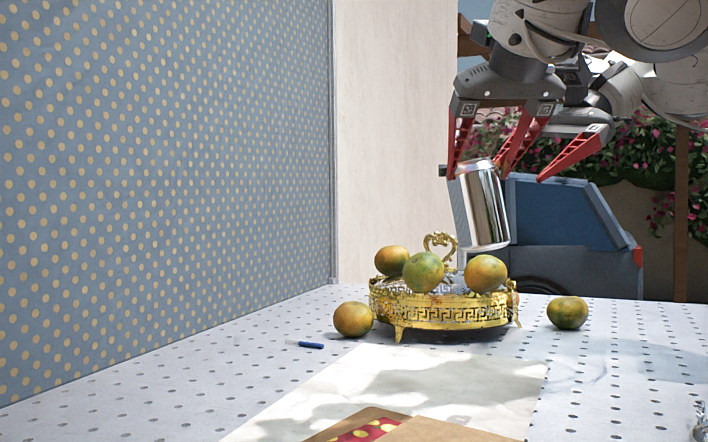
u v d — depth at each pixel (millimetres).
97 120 1049
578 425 808
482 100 7822
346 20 2176
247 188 1476
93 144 1041
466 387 952
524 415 840
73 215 1004
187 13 1267
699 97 871
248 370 1047
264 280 1553
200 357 1130
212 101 1345
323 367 1057
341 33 2137
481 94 696
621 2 515
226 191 1395
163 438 779
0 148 886
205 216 1324
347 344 1203
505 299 1233
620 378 996
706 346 1192
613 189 8188
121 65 1099
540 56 637
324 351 1156
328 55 1889
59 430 811
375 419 824
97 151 1049
